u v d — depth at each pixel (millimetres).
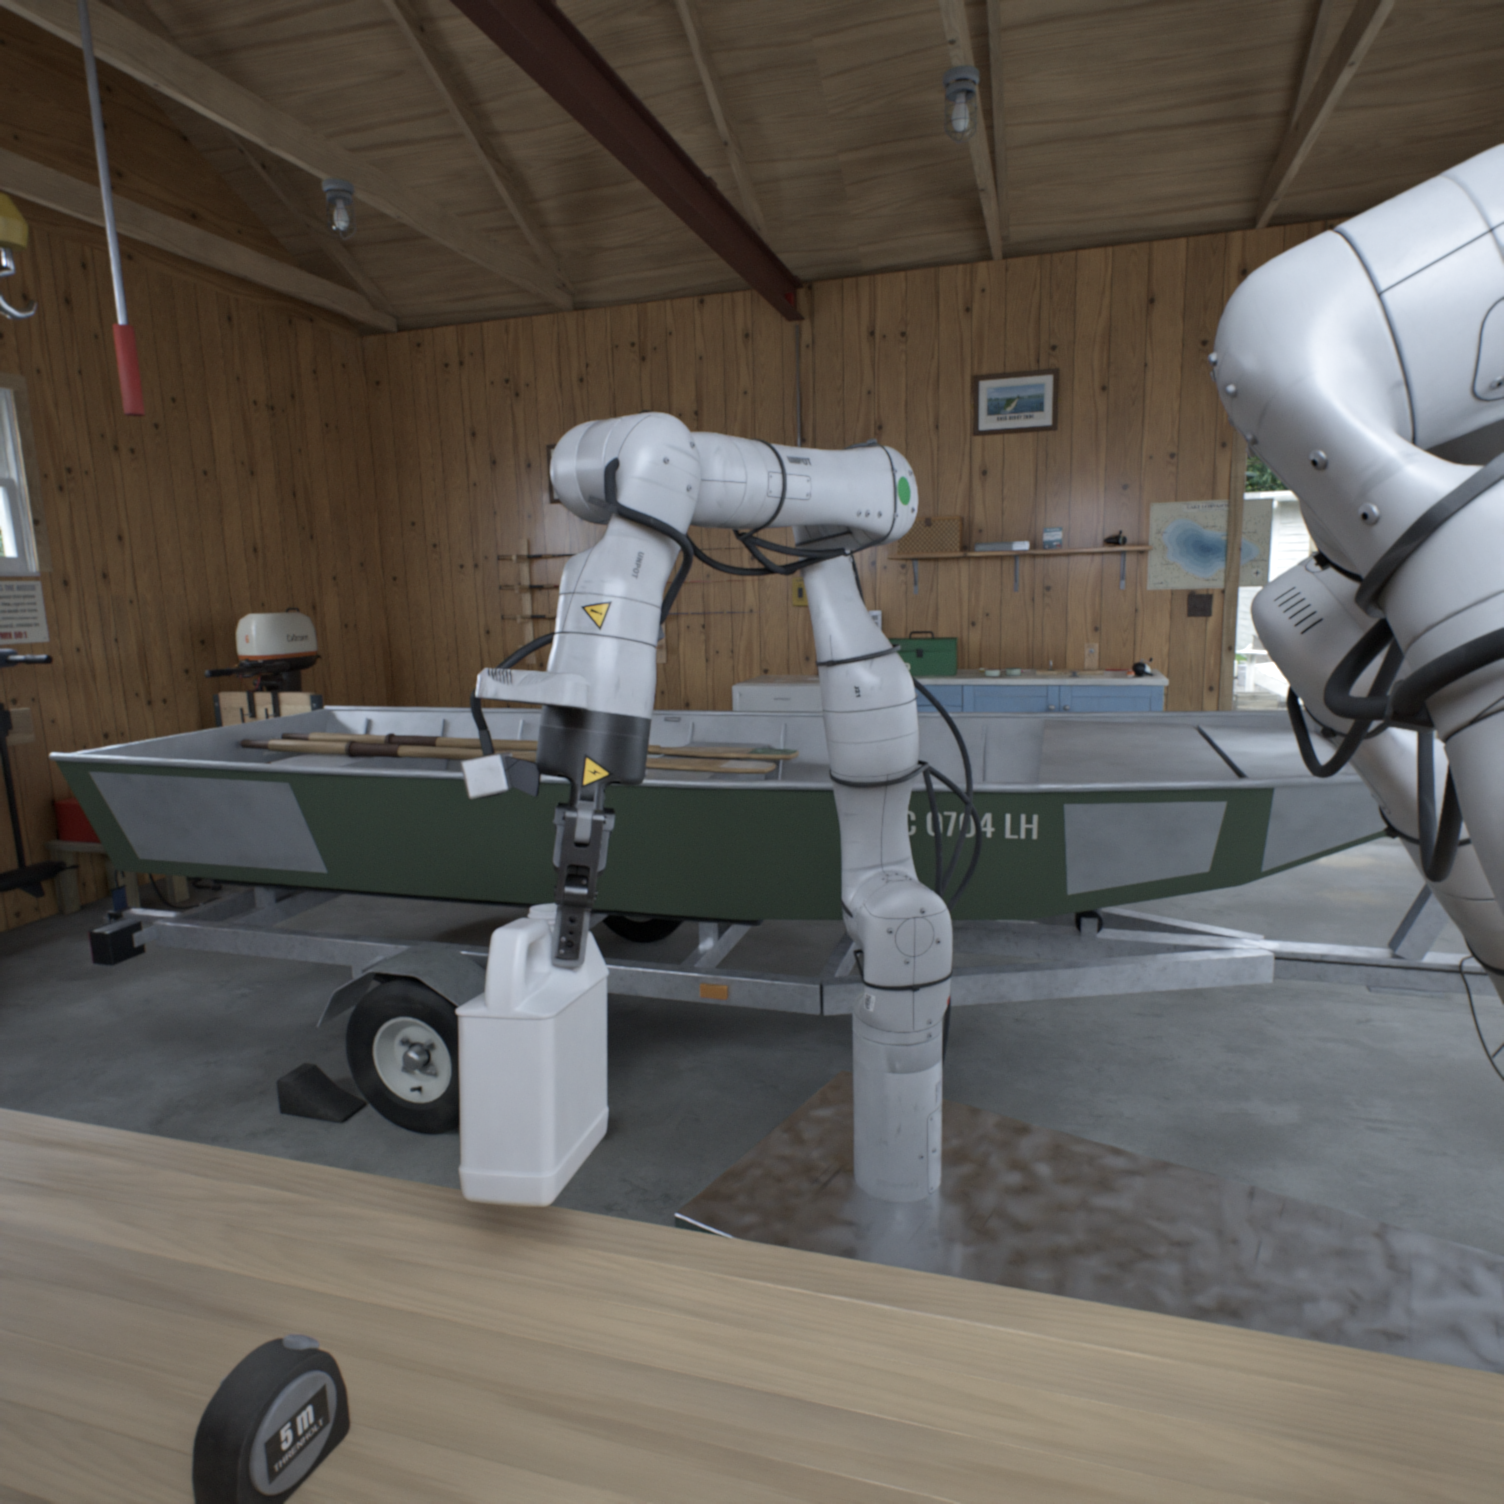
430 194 5106
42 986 3557
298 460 5722
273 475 5544
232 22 4339
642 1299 634
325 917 4242
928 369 5178
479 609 6206
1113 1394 550
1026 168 4562
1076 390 4987
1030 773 3117
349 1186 764
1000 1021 3064
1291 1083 2644
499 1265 670
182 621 4993
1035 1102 2583
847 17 4009
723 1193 1032
